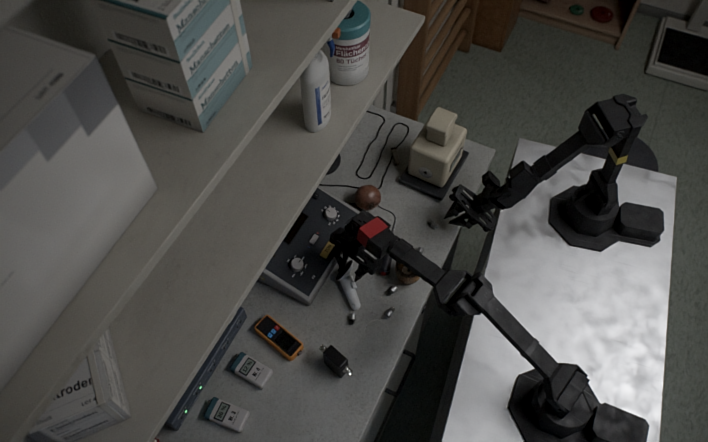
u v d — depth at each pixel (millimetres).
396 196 1769
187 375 1066
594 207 1595
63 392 948
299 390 1456
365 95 1438
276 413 1427
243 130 927
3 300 659
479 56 3402
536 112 3169
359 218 1416
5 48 668
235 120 938
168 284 1164
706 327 2508
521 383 1420
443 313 2545
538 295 1555
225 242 1216
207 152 903
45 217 675
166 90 872
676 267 2663
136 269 795
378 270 1611
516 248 1631
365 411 1429
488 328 1505
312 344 1520
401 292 1599
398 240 1388
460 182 1796
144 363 1078
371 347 1515
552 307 1536
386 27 1571
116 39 824
